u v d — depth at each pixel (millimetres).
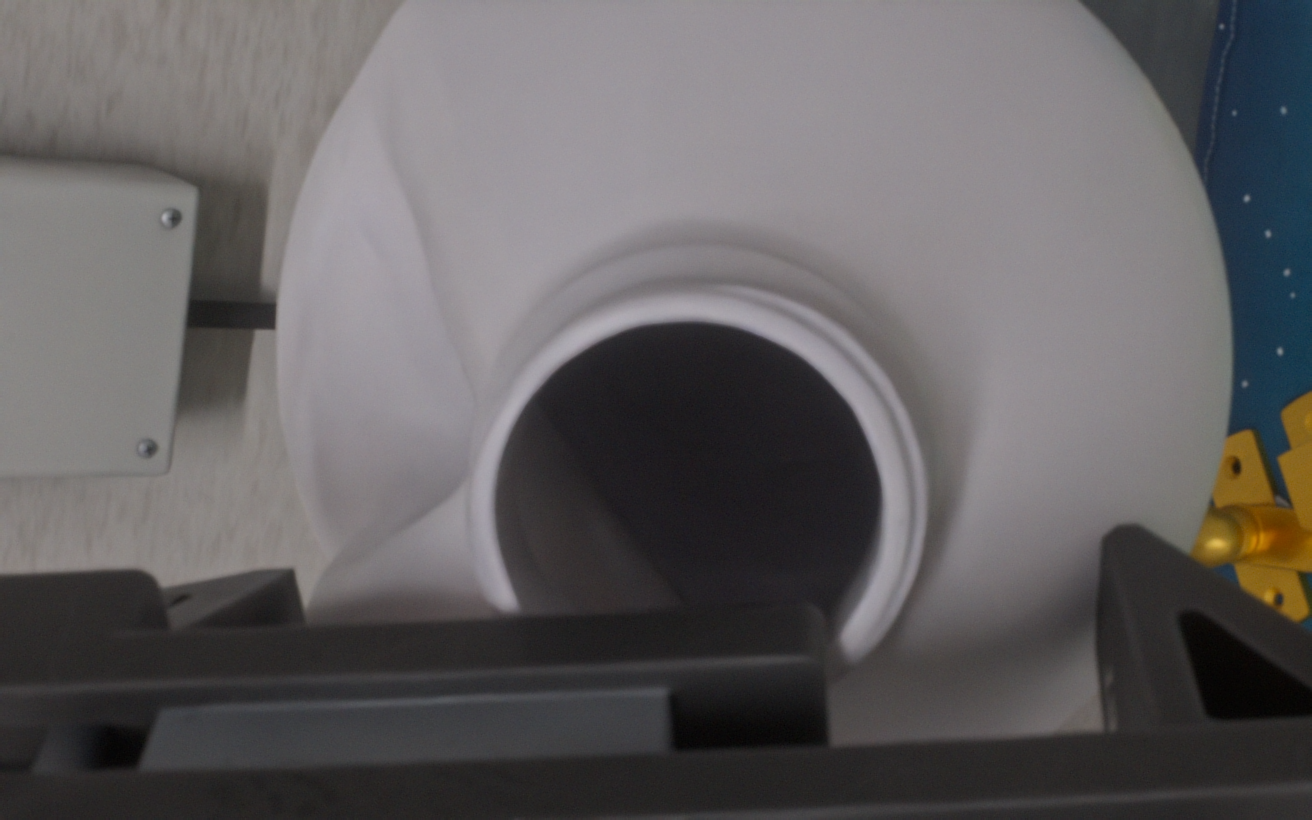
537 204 188
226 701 157
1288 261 603
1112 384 202
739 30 198
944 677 200
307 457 255
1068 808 137
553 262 183
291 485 683
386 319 250
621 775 143
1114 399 202
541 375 159
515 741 151
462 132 202
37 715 159
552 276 182
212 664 158
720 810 139
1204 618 194
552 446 215
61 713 158
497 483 163
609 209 184
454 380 249
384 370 251
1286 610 597
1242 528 594
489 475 161
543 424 219
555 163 190
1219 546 578
